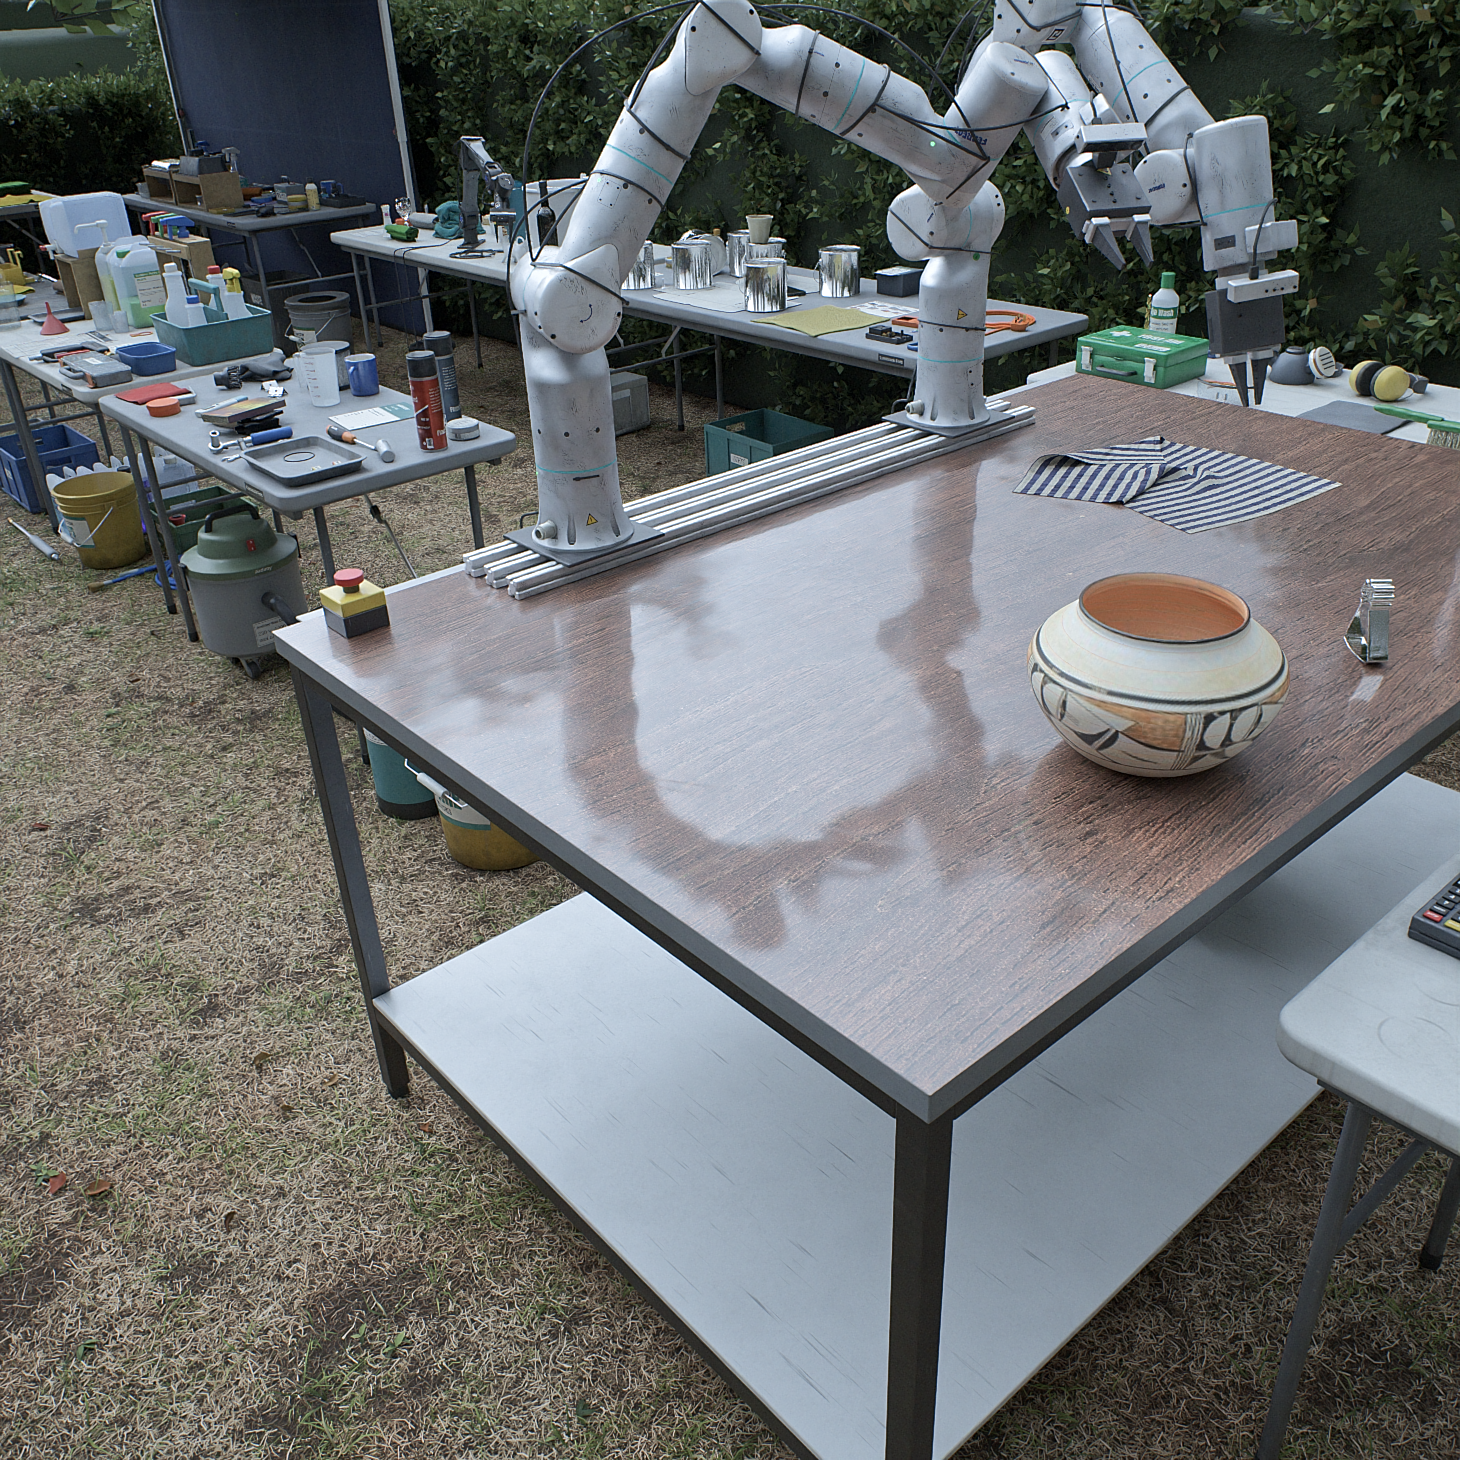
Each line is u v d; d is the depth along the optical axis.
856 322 4.097
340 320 6.630
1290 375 3.317
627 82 5.461
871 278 4.969
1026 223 4.451
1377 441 2.464
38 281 5.290
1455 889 1.453
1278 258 3.752
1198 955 2.215
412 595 1.994
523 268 1.895
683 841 1.393
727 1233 1.756
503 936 2.329
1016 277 4.479
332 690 1.792
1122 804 1.423
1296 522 2.121
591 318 1.817
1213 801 1.421
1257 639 1.407
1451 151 3.414
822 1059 1.188
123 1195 2.144
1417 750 1.557
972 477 2.368
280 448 3.113
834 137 4.970
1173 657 1.365
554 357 1.921
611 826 1.423
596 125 5.991
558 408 1.934
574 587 1.998
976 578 1.971
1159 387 3.335
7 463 5.105
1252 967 2.183
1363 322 3.526
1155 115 1.972
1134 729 1.367
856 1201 1.795
